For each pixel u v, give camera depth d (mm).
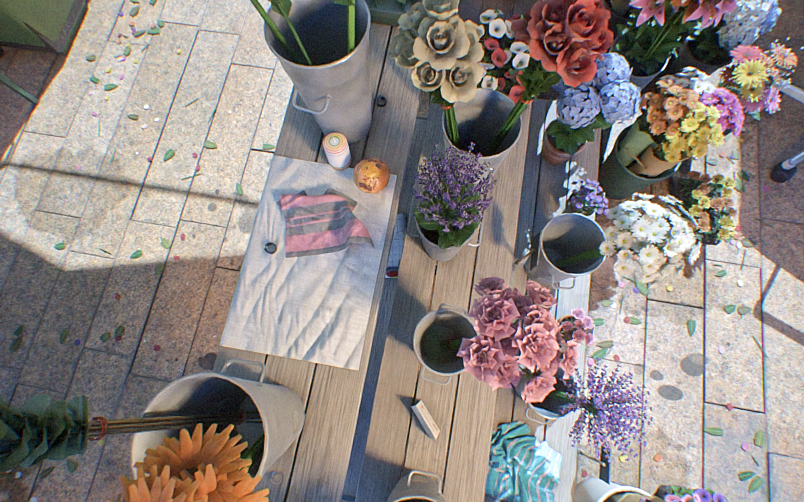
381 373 1016
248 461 330
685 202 1605
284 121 915
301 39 747
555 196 1378
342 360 782
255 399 509
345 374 776
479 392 996
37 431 372
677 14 1268
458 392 998
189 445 334
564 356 603
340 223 832
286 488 733
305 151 895
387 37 960
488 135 1023
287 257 833
